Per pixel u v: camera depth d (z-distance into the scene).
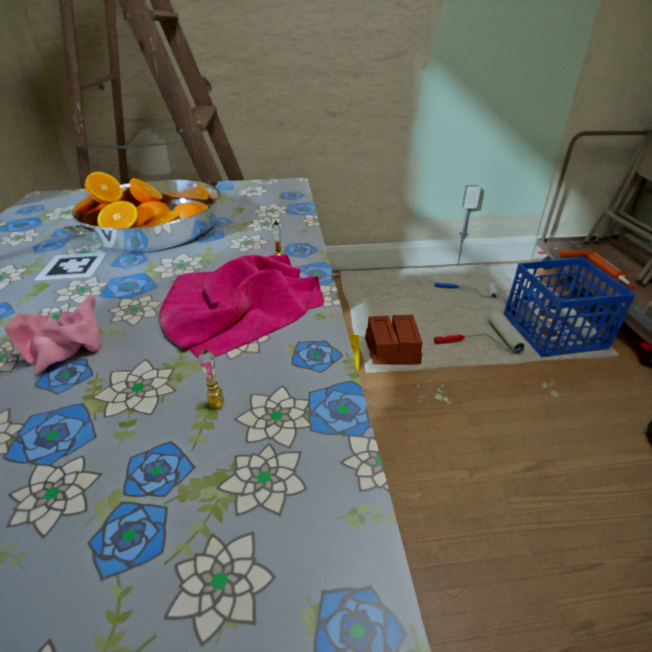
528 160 2.173
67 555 0.345
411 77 1.895
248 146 1.996
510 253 2.474
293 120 1.950
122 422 0.463
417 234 2.356
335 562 0.341
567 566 1.096
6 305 0.658
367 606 0.315
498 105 2.001
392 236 2.348
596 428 1.471
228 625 0.305
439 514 1.221
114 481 0.403
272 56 1.793
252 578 0.331
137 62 1.753
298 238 0.851
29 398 0.493
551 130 2.094
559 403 1.570
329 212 2.229
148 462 0.420
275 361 0.545
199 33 1.718
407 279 2.328
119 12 1.647
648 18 1.851
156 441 0.442
